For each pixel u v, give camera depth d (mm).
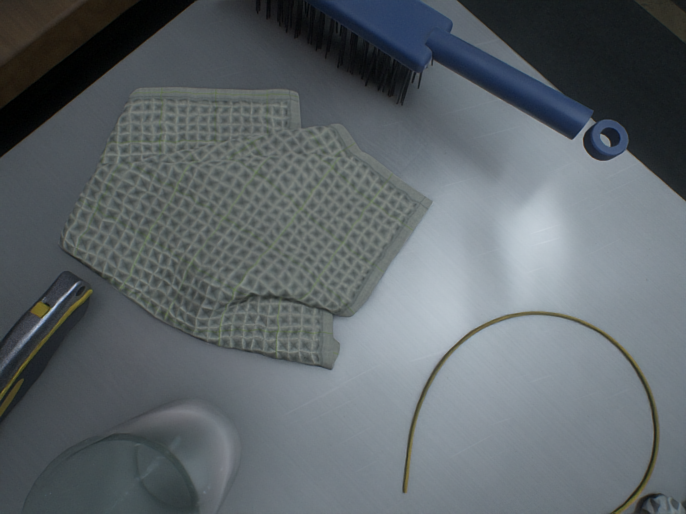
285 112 347
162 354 315
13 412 303
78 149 338
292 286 297
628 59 1395
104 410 306
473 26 376
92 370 311
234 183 314
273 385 316
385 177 344
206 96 348
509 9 1402
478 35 375
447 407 320
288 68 359
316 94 357
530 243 345
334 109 356
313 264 315
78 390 308
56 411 305
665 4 1438
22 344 272
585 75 1376
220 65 357
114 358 313
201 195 314
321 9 314
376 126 355
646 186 359
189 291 302
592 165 360
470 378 325
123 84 349
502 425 320
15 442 300
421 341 327
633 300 342
